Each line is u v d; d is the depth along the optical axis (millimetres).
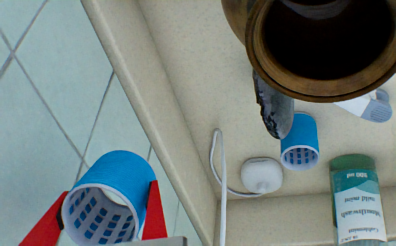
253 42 320
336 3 418
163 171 530
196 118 596
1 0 260
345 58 411
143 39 474
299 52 426
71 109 339
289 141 539
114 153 293
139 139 468
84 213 287
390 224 624
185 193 572
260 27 315
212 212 695
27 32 290
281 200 707
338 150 616
